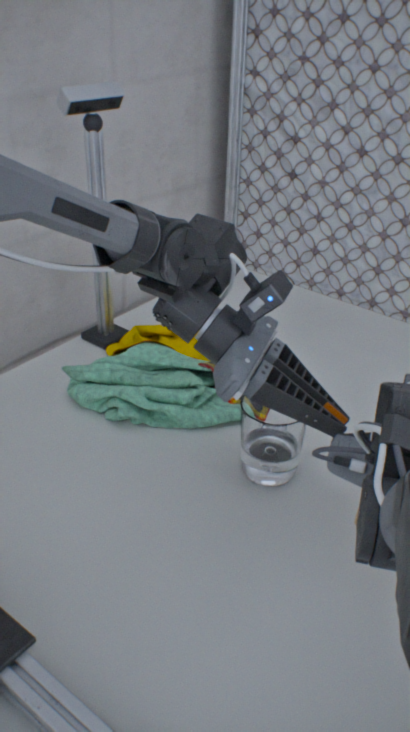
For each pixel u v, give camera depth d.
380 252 1.150
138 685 0.582
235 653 0.611
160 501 0.776
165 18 1.075
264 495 0.789
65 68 0.963
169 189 1.231
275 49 1.121
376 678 0.594
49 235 1.050
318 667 0.601
